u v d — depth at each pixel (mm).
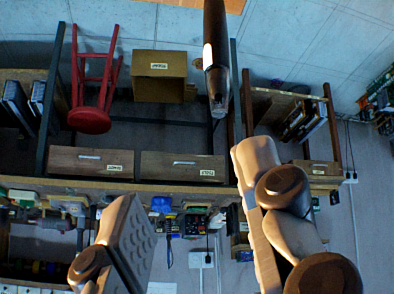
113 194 1359
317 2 1458
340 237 2299
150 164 1392
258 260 52
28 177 1212
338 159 1943
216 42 293
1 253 1645
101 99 1504
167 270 1964
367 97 2237
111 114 2181
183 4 352
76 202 1344
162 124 2244
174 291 1934
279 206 59
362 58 1845
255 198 65
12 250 1770
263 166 73
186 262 2005
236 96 1615
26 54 1733
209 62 290
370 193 2484
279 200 60
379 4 1419
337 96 2285
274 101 2071
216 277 2018
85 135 2097
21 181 1200
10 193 1259
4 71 1383
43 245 1830
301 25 1616
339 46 1756
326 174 1879
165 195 1384
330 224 2311
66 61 1839
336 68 1960
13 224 1817
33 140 2001
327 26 1609
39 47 1692
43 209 1585
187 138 2255
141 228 92
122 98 2234
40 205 1452
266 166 73
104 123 1552
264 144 80
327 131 2556
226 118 2370
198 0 347
